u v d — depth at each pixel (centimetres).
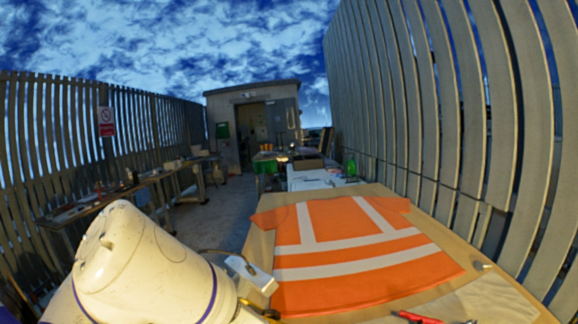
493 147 34.8
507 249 27.5
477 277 29.7
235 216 284.3
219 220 273.6
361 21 104.6
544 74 12.3
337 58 176.0
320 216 83.0
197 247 203.6
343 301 37.3
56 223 78.5
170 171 245.6
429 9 44.5
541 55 11.2
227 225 256.5
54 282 85.6
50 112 104.8
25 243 65.4
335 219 78.5
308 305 37.8
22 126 71.0
